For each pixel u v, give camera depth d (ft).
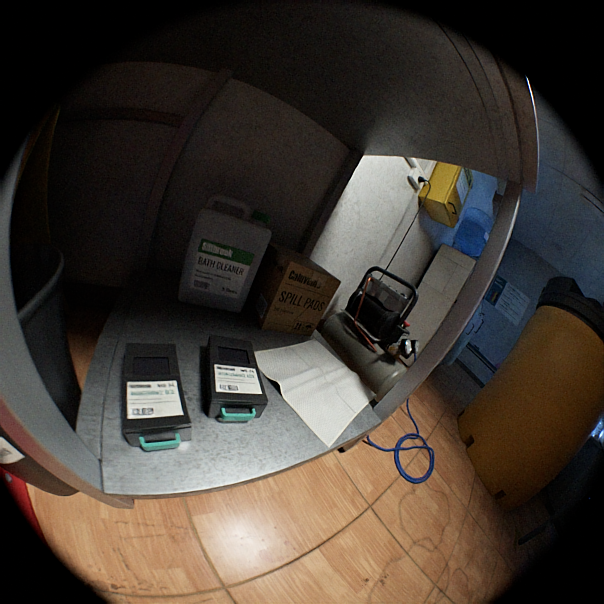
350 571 0.559
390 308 2.140
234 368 0.917
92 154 0.494
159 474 0.442
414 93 0.445
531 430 1.175
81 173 0.532
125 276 1.472
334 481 1.273
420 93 0.417
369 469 1.488
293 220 2.116
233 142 1.242
